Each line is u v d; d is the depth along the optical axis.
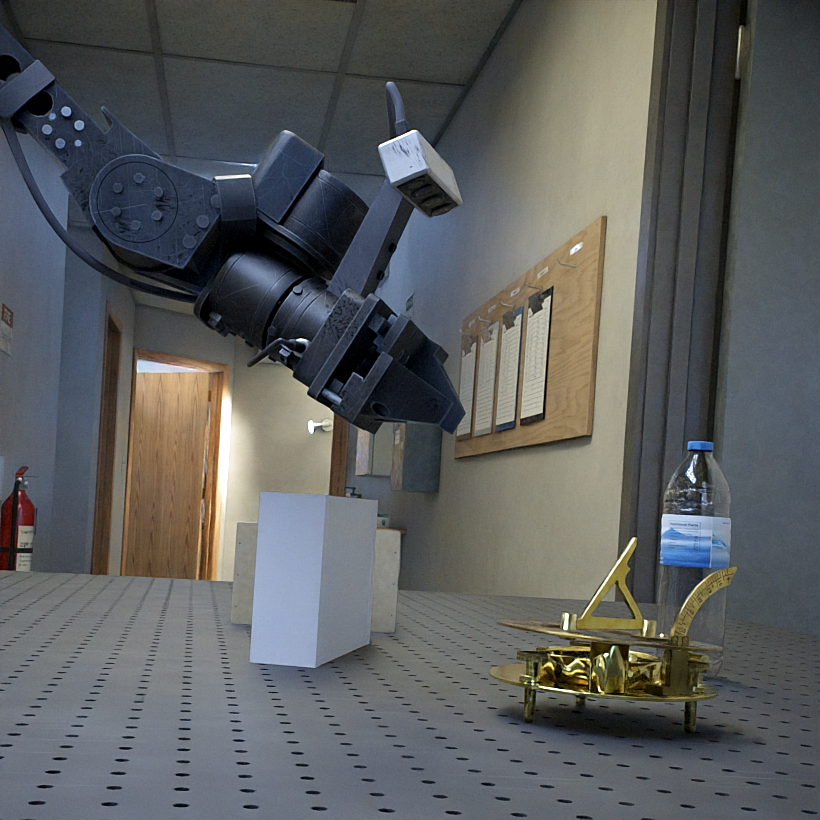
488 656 1.002
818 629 2.313
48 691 0.705
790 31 2.295
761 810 0.515
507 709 0.734
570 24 3.058
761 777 0.584
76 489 7.024
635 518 2.331
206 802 0.467
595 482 2.600
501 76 3.830
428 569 4.580
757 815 0.506
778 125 2.295
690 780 0.565
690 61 2.328
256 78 4.387
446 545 4.247
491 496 3.586
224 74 4.369
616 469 2.468
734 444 2.293
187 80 4.457
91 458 7.058
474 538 3.789
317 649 0.868
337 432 8.807
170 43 4.119
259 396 10.488
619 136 2.599
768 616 2.302
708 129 2.333
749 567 2.298
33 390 4.829
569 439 2.815
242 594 1.141
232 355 10.447
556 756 0.599
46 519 5.391
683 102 2.327
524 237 3.382
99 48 4.201
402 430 4.515
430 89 4.387
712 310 2.337
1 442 4.208
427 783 0.527
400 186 0.731
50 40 4.174
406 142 0.723
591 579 2.587
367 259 0.764
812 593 2.311
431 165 0.730
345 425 8.801
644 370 2.330
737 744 0.668
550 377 2.959
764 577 2.301
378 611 1.143
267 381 10.495
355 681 0.811
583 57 2.919
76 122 0.774
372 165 5.374
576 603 1.714
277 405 10.506
